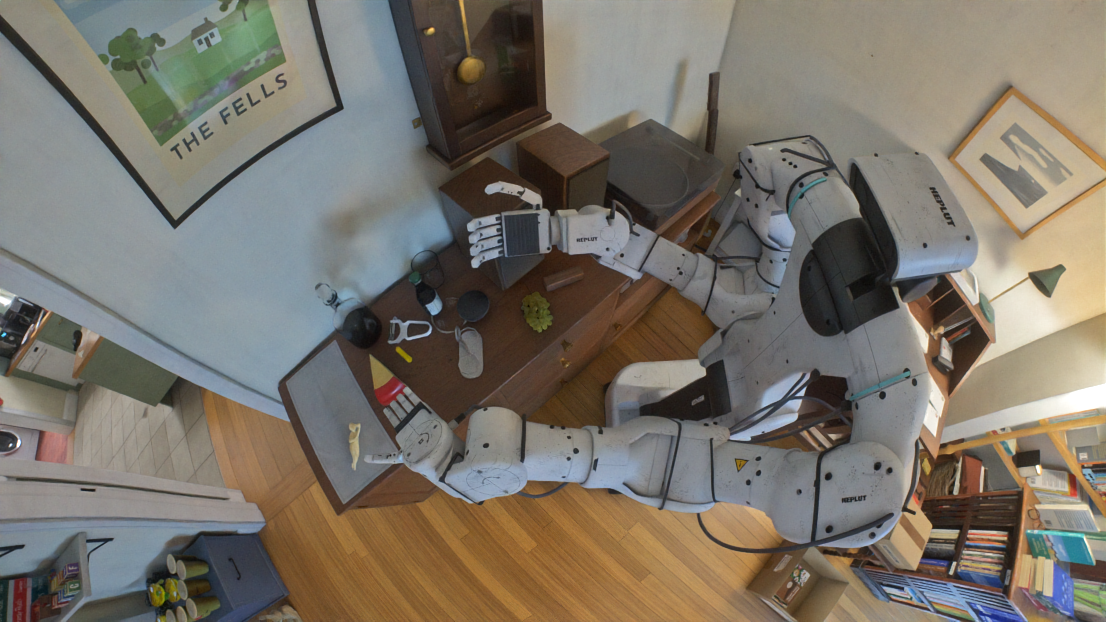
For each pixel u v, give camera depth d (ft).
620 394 3.991
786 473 0.916
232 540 3.179
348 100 1.663
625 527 4.295
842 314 0.856
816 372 1.023
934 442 2.111
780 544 3.844
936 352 2.641
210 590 2.167
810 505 0.758
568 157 2.667
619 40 2.743
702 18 3.089
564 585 3.910
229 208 1.472
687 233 4.273
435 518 4.391
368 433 2.551
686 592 3.705
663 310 5.853
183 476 4.144
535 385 3.648
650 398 3.401
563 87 2.859
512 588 3.896
